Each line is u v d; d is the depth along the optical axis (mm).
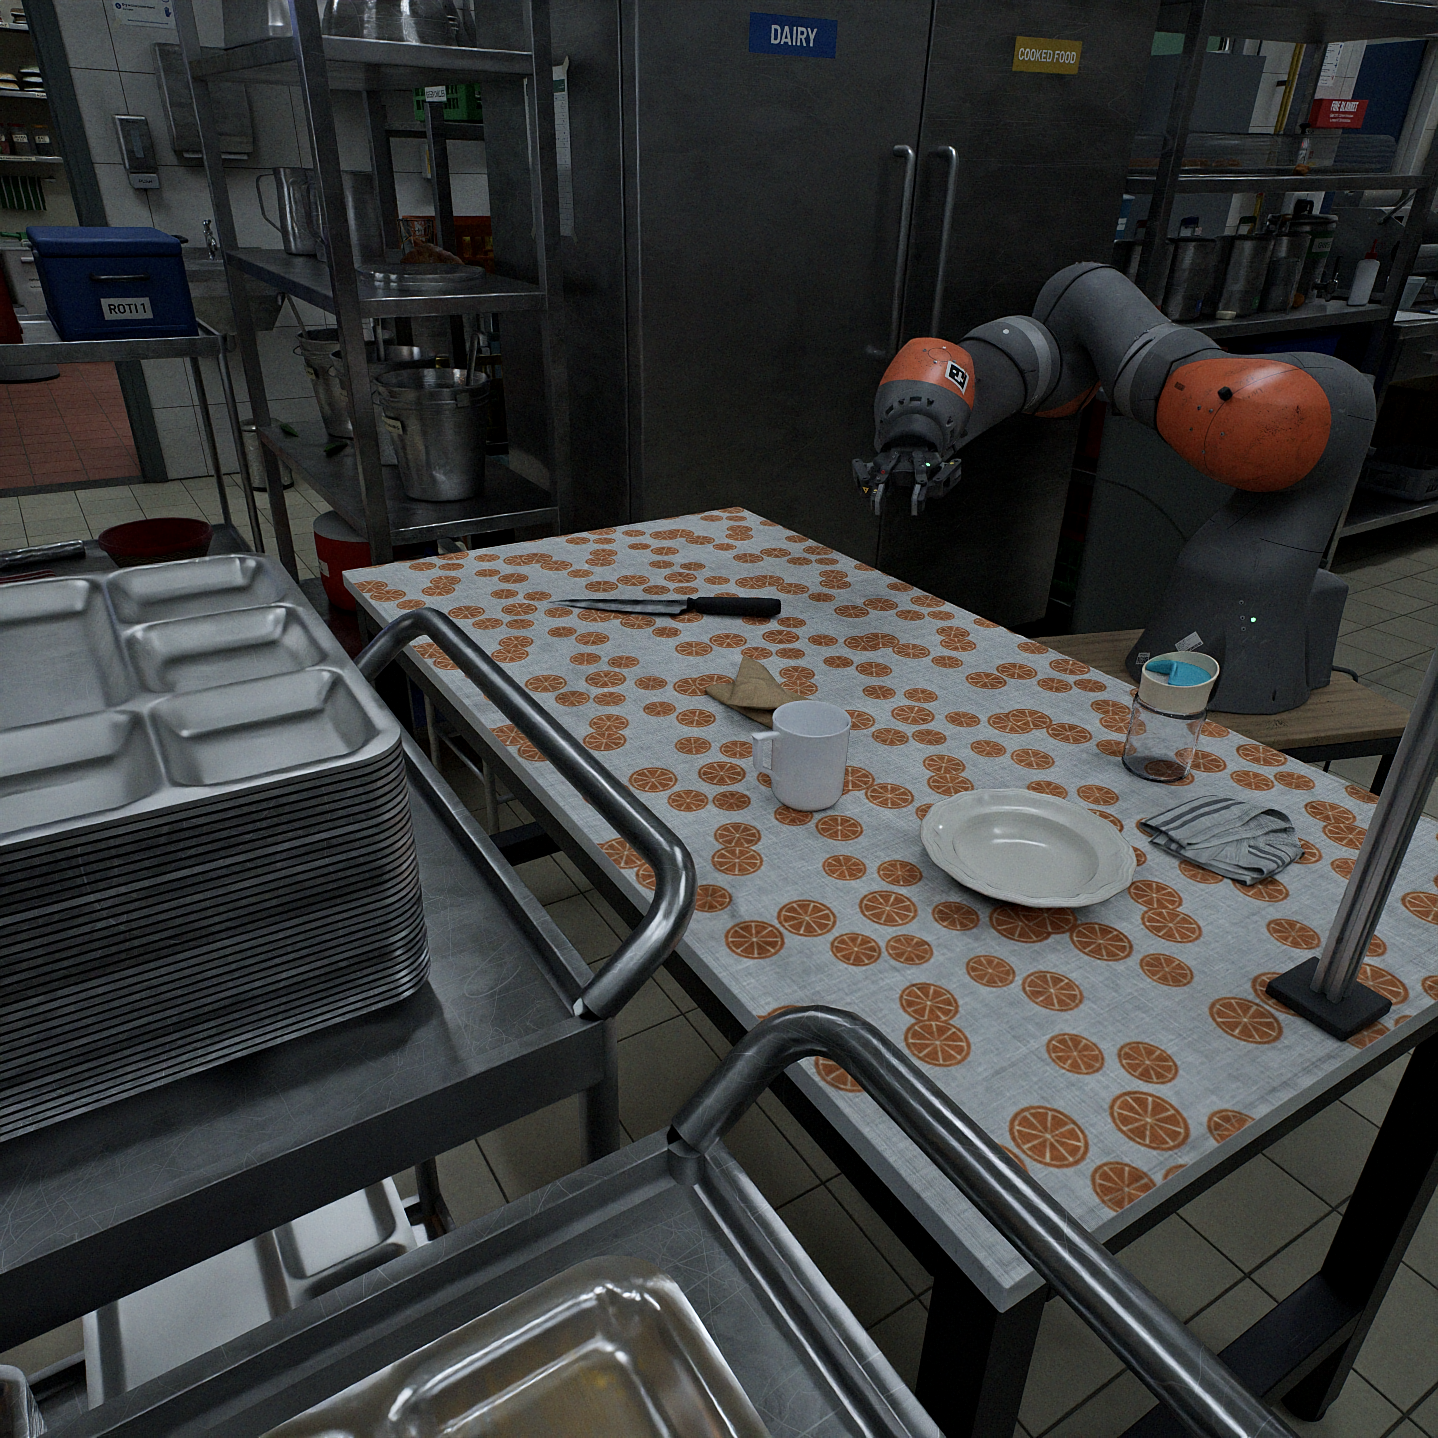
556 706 1218
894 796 1059
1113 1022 786
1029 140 2406
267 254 2703
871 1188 721
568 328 2358
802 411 2377
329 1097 574
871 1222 1496
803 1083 746
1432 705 691
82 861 489
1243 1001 810
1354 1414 1294
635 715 1202
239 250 2774
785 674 1306
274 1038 582
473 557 1662
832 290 2290
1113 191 2600
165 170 4258
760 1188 1541
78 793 541
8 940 487
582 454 2450
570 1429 378
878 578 1615
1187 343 1456
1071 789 1078
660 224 2028
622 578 1593
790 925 877
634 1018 1836
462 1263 478
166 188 4282
